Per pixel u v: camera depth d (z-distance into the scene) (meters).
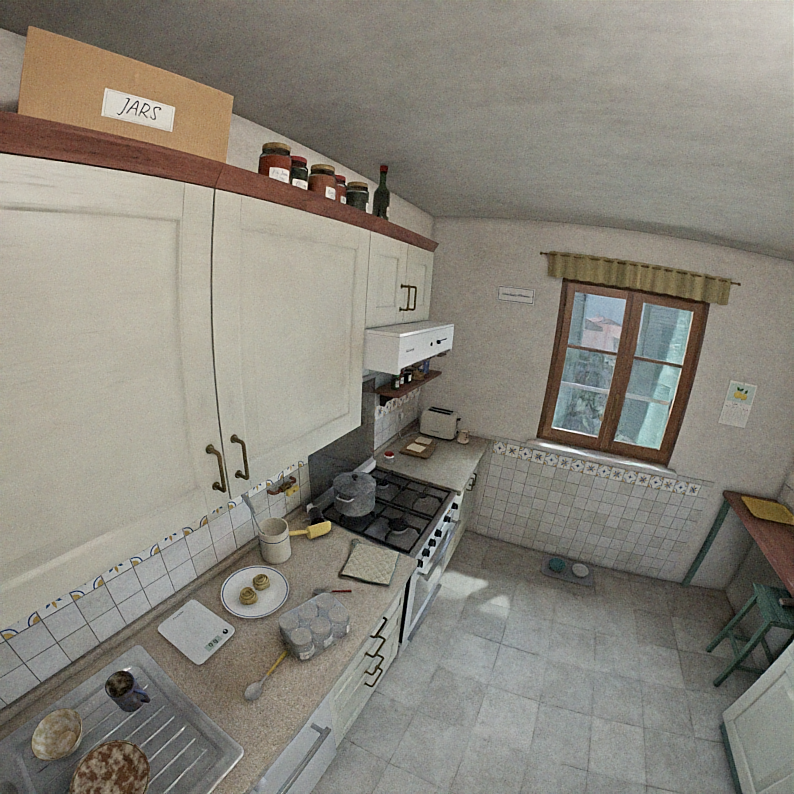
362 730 1.177
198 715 0.588
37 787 0.303
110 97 0.347
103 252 0.403
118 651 0.687
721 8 0.257
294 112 0.840
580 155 0.954
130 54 0.454
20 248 0.293
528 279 2.140
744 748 0.724
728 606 1.683
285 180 0.801
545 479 2.373
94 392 0.433
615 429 2.096
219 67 0.572
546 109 0.718
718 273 1.566
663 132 0.664
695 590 1.898
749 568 1.642
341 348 1.065
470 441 2.458
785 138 0.468
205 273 0.586
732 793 0.658
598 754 0.991
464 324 2.412
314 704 0.689
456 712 1.285
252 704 0.657
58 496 0.386
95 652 0.637
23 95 0.248
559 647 1.633
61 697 0.499
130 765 0.419
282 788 0.552
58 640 0.552
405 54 0.565
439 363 2.566
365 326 1.167
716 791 0.689
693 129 0.598
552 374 2.254
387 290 1.259
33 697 0.456
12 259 0.287
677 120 0.588
